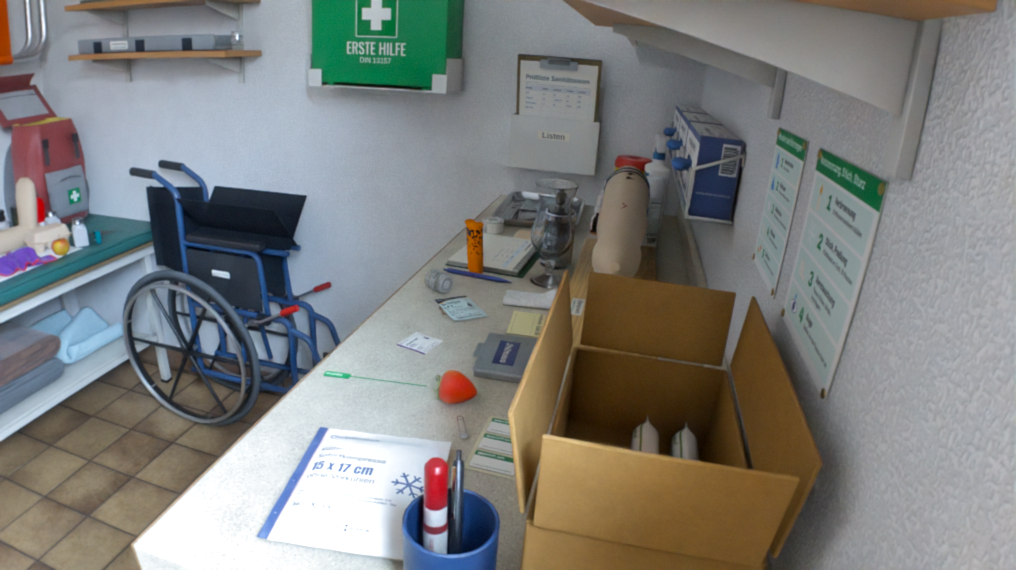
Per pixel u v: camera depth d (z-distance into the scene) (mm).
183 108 1947
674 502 344
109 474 1745
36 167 1875
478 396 746
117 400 2126
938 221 275
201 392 2238
